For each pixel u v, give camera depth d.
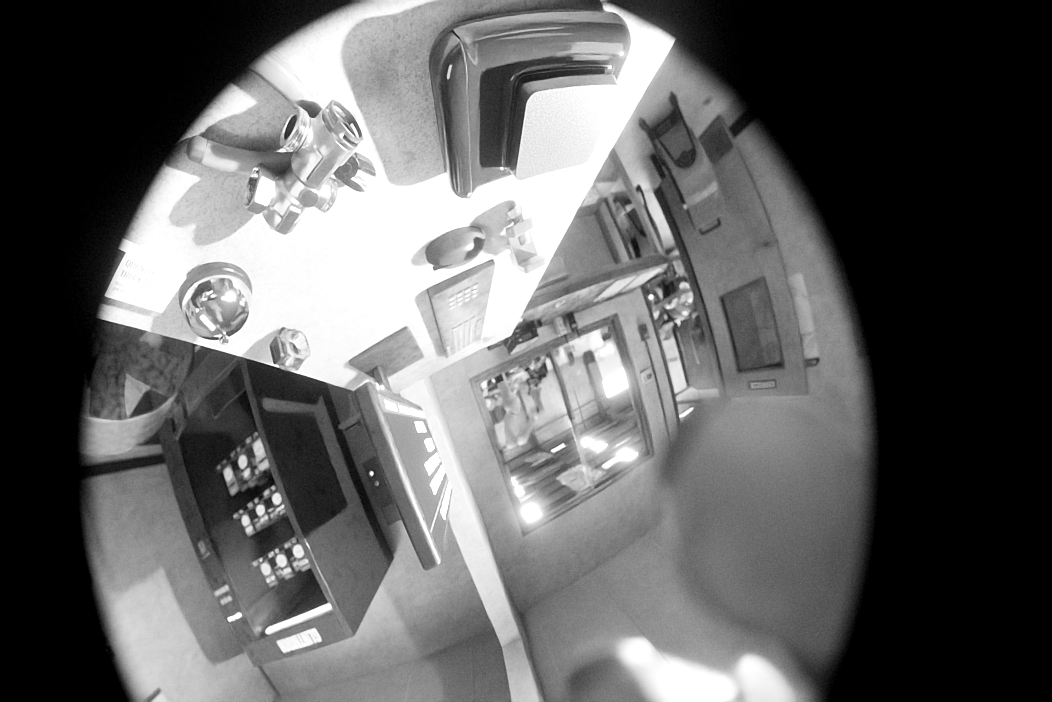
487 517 1.867
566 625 1.639
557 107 0.121
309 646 1.024
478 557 1.181
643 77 0.126
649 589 1.500
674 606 1.267
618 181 1.543
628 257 1.708
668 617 1.233
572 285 1.233
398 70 0.099
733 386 1.787
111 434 0.338
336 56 0.072
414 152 0.175
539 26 0.075
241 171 0.095
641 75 0.124
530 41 0.082
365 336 0.479
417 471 0.515
